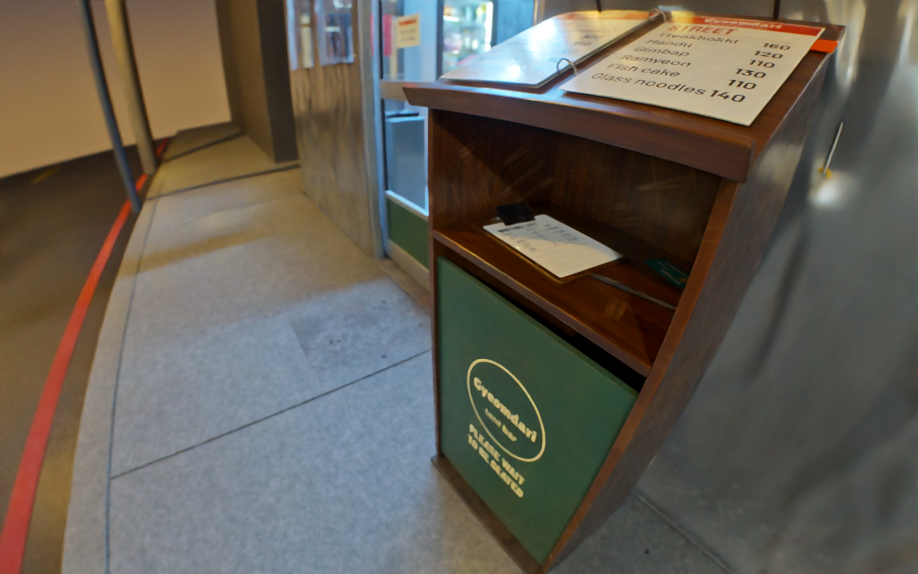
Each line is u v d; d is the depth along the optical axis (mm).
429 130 567
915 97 302
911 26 274
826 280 468
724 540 740
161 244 2278
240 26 4398
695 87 292
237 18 4516
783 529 594
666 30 407
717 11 459
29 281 1982
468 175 646
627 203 658
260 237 2374
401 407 1238
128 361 1298
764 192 320
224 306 1682
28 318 1622
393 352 1475
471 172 647
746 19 380
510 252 585
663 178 582
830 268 458
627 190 649
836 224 435
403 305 1754
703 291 306
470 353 702
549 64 422
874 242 398
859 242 415
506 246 598
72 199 3750
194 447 1019
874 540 434
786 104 243
